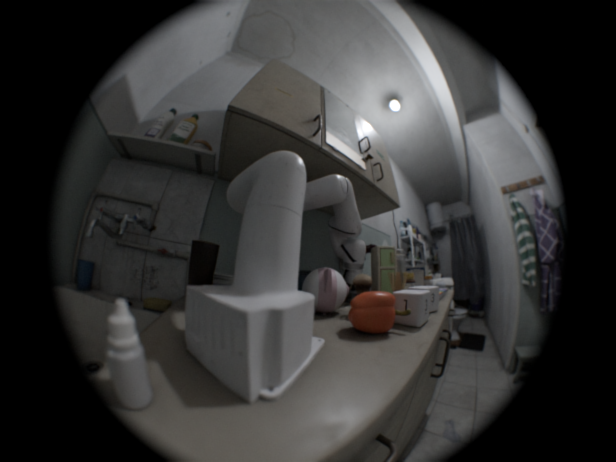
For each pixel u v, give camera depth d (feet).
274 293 0.440
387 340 0.554
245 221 0.515
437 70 1.613
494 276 3.407
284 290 0.467
